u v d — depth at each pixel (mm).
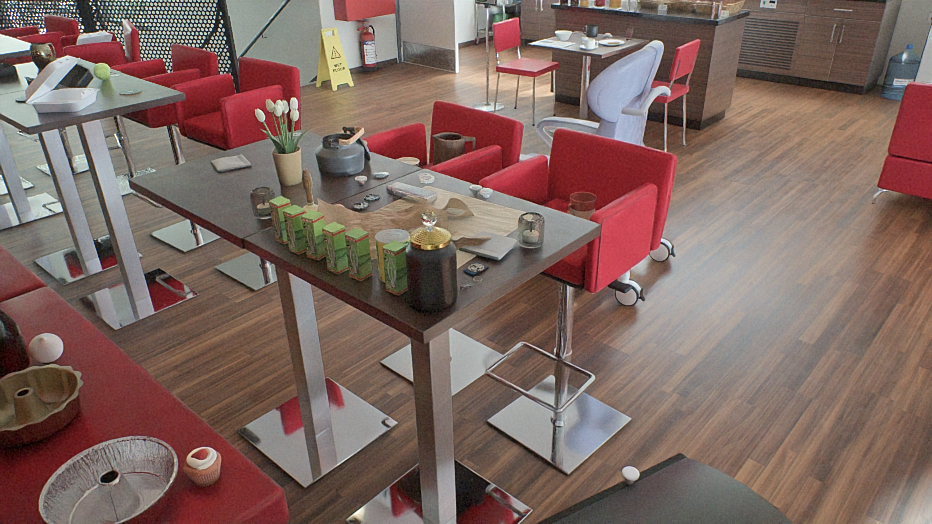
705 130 5789
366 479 2406
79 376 1664
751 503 1367
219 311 3402
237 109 3120
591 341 3115
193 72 3646
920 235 3989
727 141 5528
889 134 5605
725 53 5642
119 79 3294
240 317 3350
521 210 1851
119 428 1616
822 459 2448
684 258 3796
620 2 5877
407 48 8196
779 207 4374
